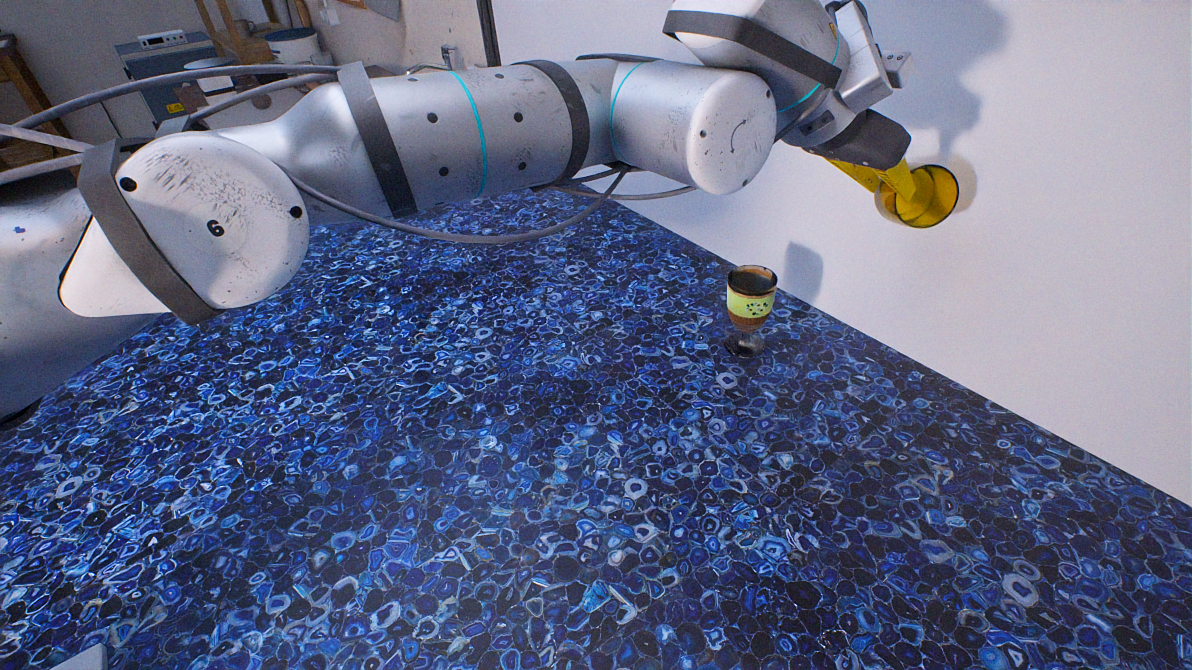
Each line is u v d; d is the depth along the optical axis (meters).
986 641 0.591
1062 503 0.707
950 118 0.732
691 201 1.198
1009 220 0.726
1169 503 0.699
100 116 4.411
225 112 2.411
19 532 0.770
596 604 0.646
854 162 0.640
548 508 0.748
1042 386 0.777
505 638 0.623
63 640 0.652
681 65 0.512
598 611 0.640
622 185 1.374
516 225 1.360
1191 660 0.566
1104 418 0.731
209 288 0.336
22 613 0.680
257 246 0.343
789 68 0.490
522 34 1.456
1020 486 0.730
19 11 3.920
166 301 0.327
